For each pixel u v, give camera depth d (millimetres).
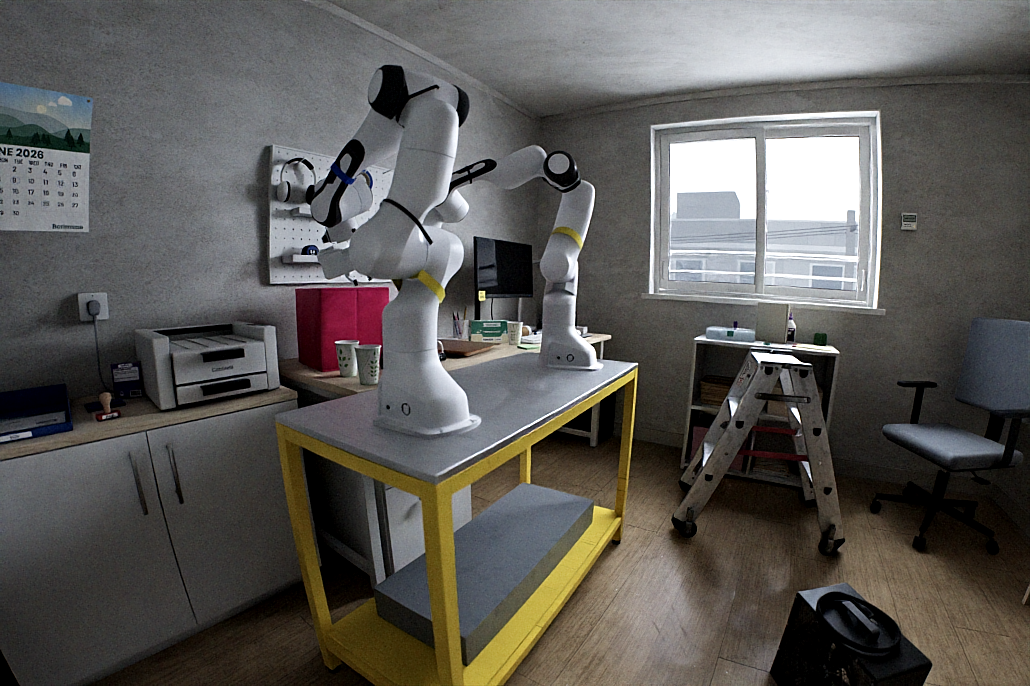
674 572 1410
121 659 742
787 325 2093
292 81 1418
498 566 1108
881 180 1830
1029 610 887
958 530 1407
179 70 1067
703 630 1106
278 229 1470
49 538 639
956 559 1225
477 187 2468
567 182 1296
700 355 2367
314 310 1331
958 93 1524
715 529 1682
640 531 1705
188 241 1209
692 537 1634
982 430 1659
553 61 2073
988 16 1065
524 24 1715
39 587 611
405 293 829
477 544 1213
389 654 864
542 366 1420
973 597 1014
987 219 1551
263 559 1109
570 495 1544
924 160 1686
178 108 1095
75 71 821
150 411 903
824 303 2169
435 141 710
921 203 1731
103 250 985
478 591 997
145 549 821
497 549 1191
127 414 862
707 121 2333
